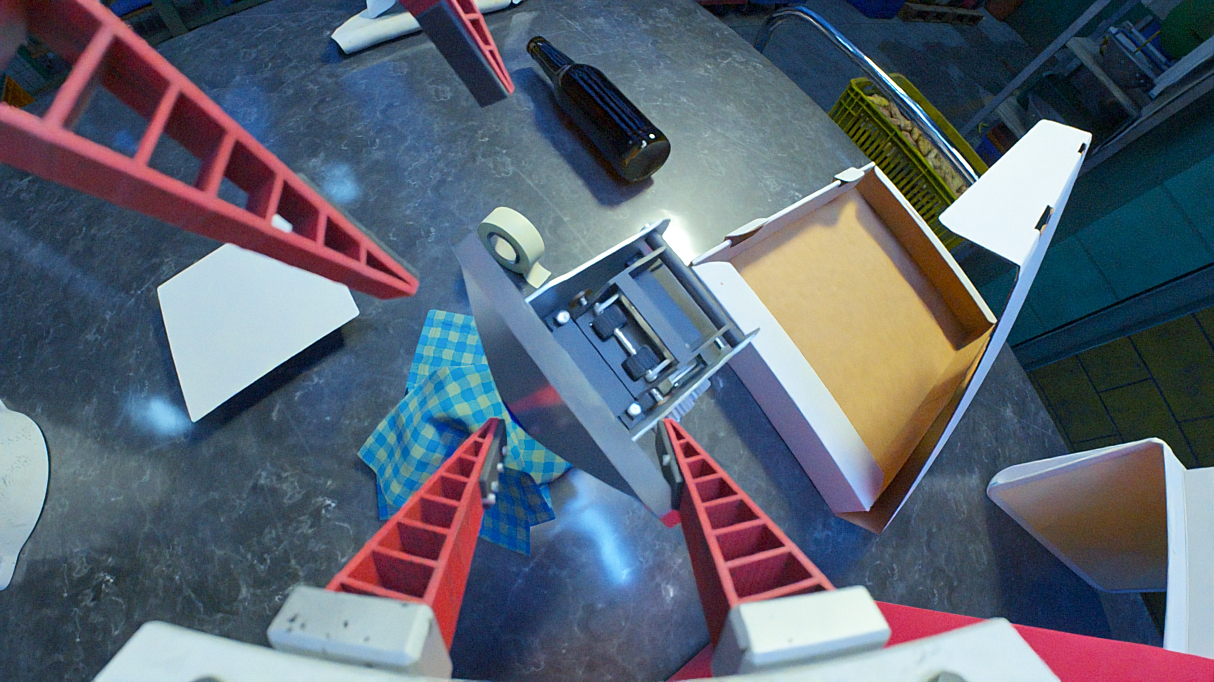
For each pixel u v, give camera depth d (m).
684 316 0.175
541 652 0.274
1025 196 0.174
